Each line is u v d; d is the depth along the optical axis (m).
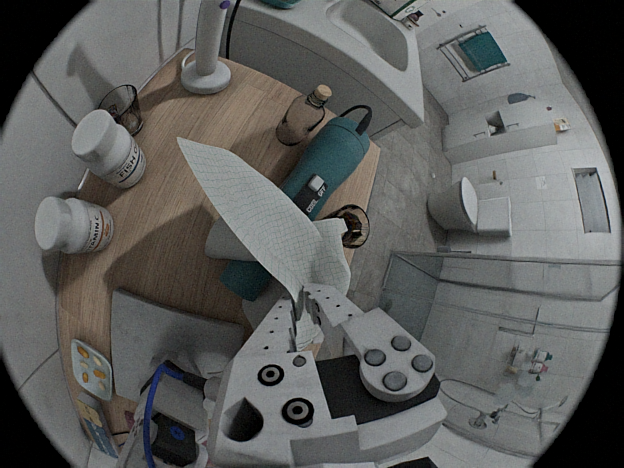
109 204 0.153
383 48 0.440
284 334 0.076
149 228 0.178
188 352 0.178
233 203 0.111
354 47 0.239
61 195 0.099
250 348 0.069
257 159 0.228
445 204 1.471
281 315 0.091
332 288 0.109
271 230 0.160
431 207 1.644
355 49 0.240
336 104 0.370
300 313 0.112
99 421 0.089
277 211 0.164
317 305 0.098
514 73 0.694
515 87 0.867
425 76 1.748
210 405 0.185
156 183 0.179
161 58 0.145
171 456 0.051
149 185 0.175
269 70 0.315
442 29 0.888
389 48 0.421
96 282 0.145
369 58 0.253
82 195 0.133
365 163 0.299
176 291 0.191
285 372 0.051
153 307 0.166
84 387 0.099
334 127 0.205
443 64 1.393
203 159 0.095
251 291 0.182
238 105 0.214
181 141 0.077
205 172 0.091
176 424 0.076
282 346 0.069
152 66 0.141
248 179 0.141
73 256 0.128
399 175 1.495
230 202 0.107
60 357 0.092
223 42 0.242
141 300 0.163
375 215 1.366
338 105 0.371
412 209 1.565
